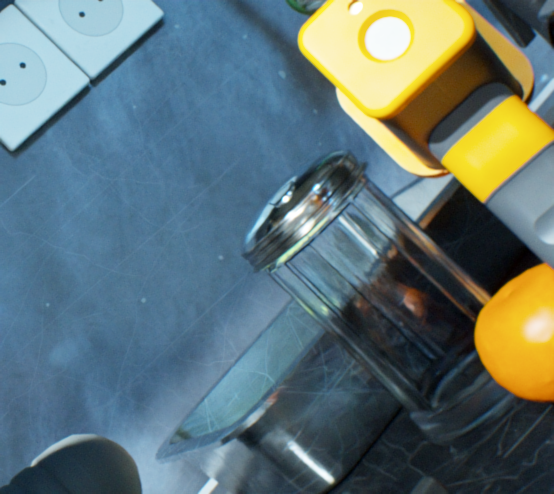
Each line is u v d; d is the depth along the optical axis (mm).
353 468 576
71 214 756
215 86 812
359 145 822
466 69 359
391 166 822
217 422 694
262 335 721
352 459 571
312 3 773
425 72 349
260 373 711
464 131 373
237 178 792
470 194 629
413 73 351
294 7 773
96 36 793
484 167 371
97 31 795
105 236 756
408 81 351
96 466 121
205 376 740
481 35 357
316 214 486
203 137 797
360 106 359
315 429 567
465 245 620
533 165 367
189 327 748
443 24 348
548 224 367
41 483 120
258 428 564
